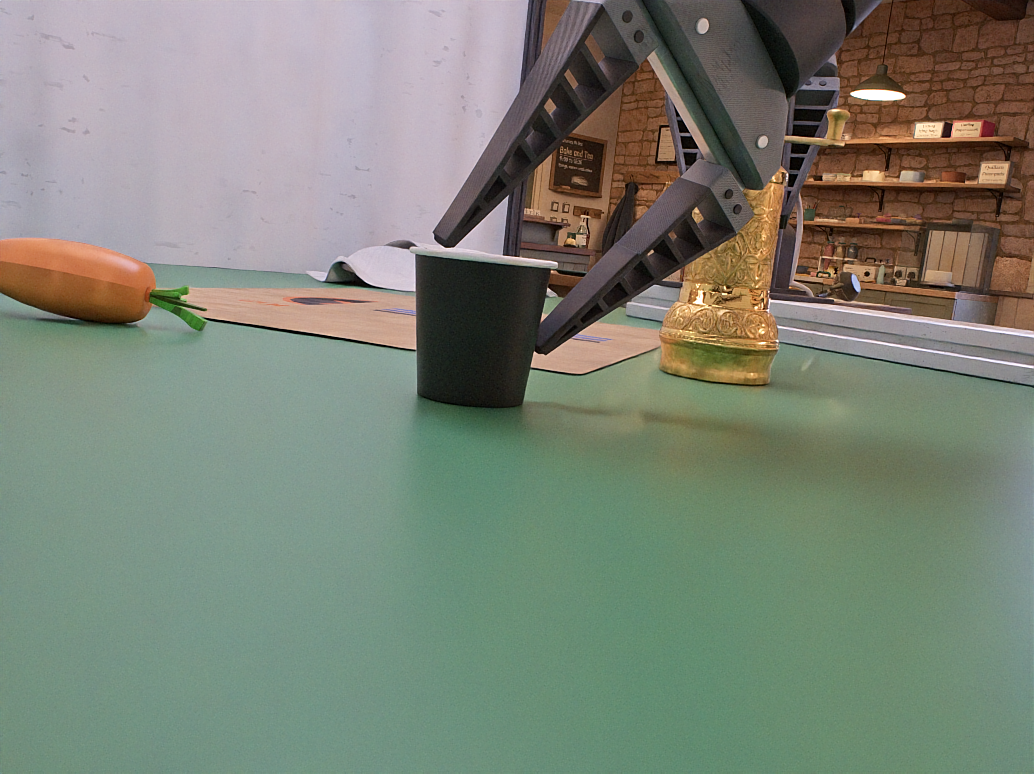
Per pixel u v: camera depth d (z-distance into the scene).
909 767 0.128
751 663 0.157
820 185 7.043
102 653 0.136
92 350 0.411
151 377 0.361
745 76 0.375
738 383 0.537
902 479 0.322
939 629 0.182
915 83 6.666
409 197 1.319
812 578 0.205
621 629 0.165
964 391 0.640
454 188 1.362
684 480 0.285
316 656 0.142
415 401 0.371
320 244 1.249
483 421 0.345
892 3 6.128
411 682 0.137
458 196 0.362
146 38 1.060
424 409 0.356
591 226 8.930
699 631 0.168
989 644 0.177
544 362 0.535
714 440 0.357
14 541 0.176
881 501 0.286
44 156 1.014
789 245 1.015
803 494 0.284
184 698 0.126
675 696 0.142
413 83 1.290
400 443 0.294
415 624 0.158
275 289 0.875
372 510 0.220
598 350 0.636
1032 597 0.208
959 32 6.421
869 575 0.211
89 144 1.048
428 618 0.161
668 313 0.564
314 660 0.141
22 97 0.997
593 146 8.739
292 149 1.193
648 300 1.050
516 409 0.378
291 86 1.178
